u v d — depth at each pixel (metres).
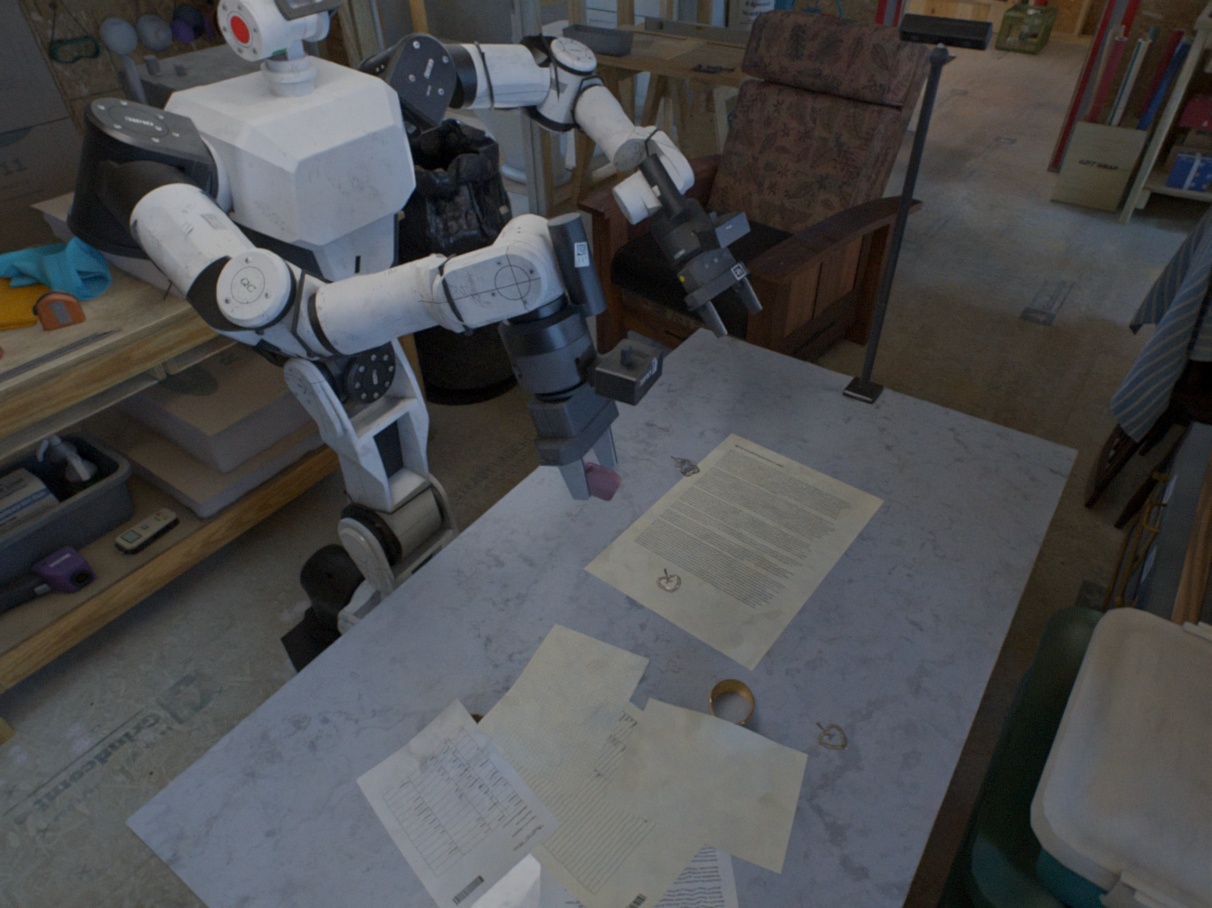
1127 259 3.683
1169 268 2.273
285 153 0.951
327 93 1.013
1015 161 4.650
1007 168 4.568
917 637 1.105
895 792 0.936
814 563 1.211
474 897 0.852
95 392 1.741
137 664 2.031
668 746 0.979
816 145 2.775
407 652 1.094
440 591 1.177
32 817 1.735
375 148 1.049
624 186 1.248
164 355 1.836
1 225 2.951
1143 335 3.180
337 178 1.017
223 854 0.891
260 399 2.083
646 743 0.983
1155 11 3.897
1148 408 2.064
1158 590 1.569
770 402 1.531
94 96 3.025
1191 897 0.874
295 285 0.781
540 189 4.036
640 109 5.300
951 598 1.157
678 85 4.151
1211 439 1.924
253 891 0.861
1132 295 3.426
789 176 2.854
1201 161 3.701
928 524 1.273
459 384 2.807
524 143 3.935
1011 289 3.483
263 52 0.927
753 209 2.963
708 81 3.363
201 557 2.120
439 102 1.162
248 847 0.896
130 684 1.986
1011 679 1.969
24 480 1.930
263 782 0.954
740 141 2.956
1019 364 3.033
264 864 0.882
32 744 1.867
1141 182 3.828
